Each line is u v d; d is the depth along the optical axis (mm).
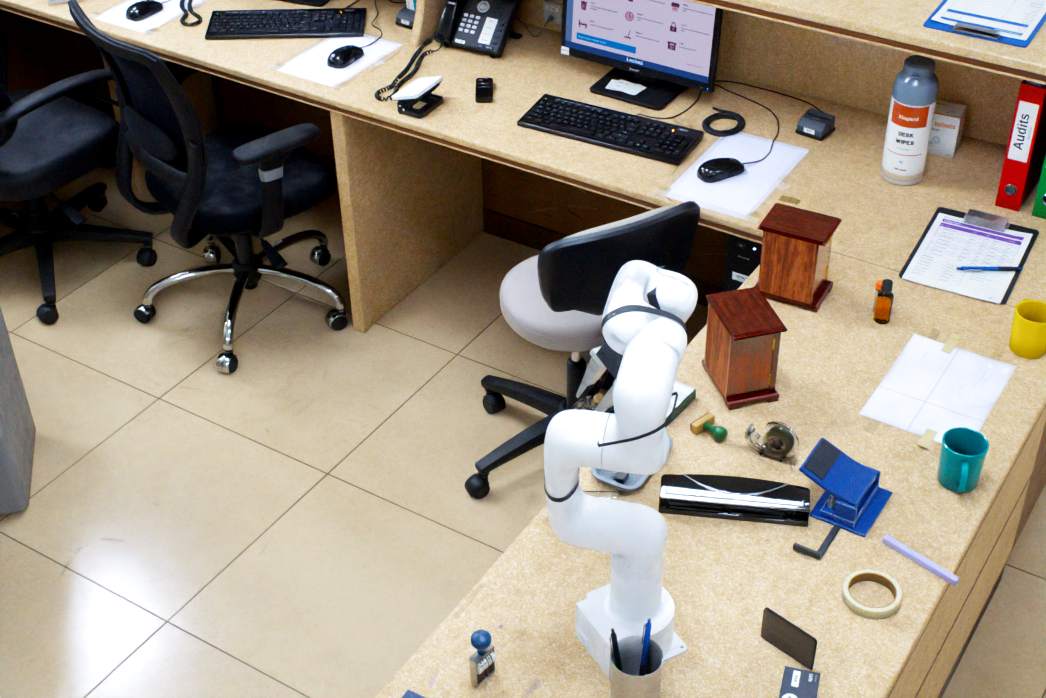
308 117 4896
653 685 2164
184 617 3406
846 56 3683
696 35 3632
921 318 3004
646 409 1948
